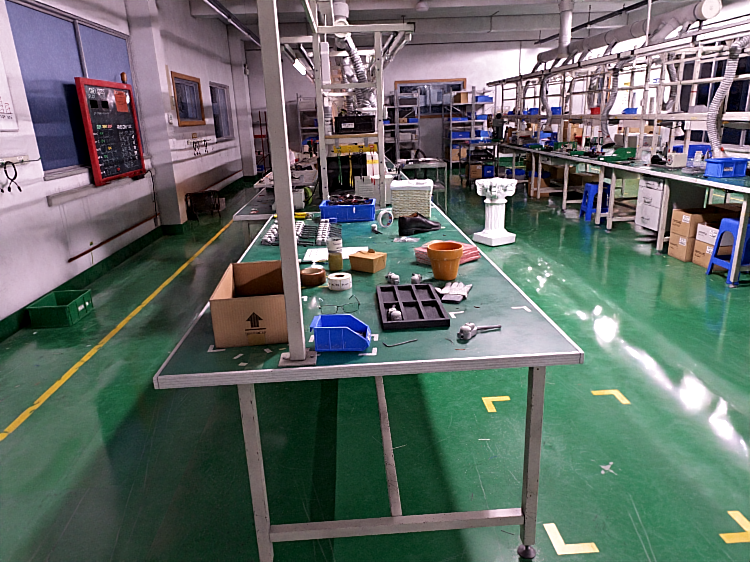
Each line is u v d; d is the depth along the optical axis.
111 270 5.500
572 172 10.140
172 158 6.860
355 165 4.153
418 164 6.640
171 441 2.511
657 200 5.228
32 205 4.239
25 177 4.167
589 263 5.072
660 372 2.970
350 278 2.042
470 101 14.572
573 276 4.704
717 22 9.480
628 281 4.512
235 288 1.912
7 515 2.078
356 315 1.766
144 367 3.284
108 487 2.212
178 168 7.081
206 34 10.024
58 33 4.926
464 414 2.635
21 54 4.341
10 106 4.010
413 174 12.980
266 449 2.420
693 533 1.857
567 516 1.955
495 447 2.369
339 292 2.003
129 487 2.206
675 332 3.478
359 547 1.852
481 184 5.826
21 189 4.108
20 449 2.499
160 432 2.588
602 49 13.464
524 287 4.467
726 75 4.664
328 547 1.858
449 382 2.951
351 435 2.500
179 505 2.091
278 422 2.631
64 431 2.630
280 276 1.911
